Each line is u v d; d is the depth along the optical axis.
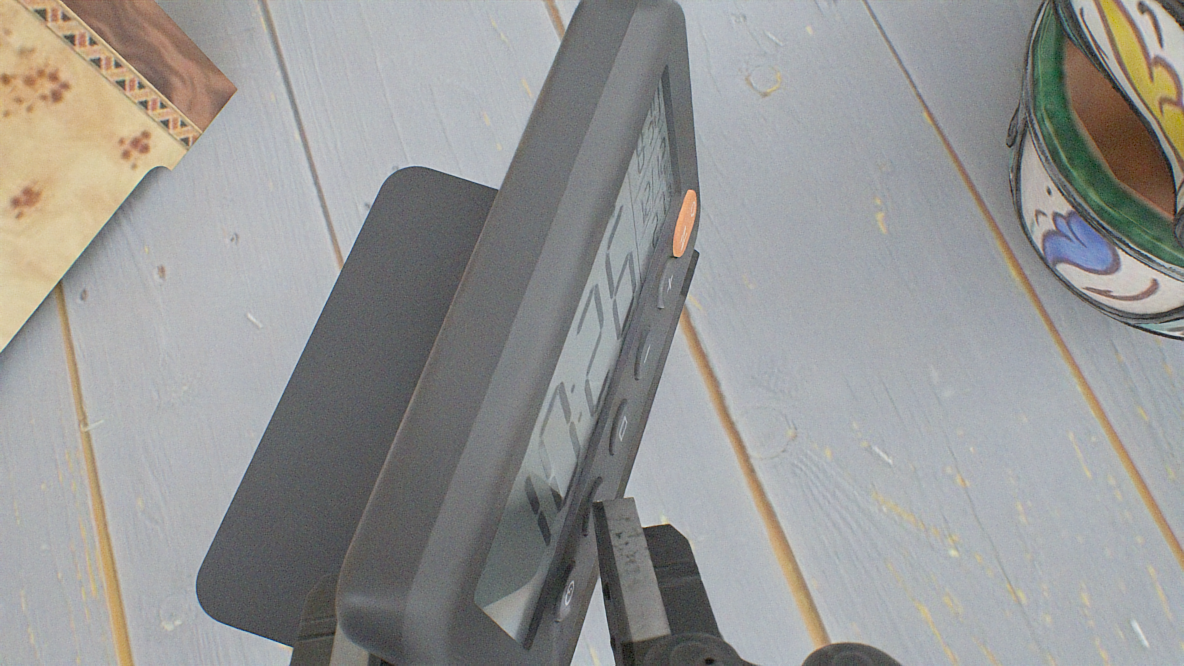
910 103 0.397
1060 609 0.333
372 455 0.204
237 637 0.375
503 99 0.428
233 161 0.440
